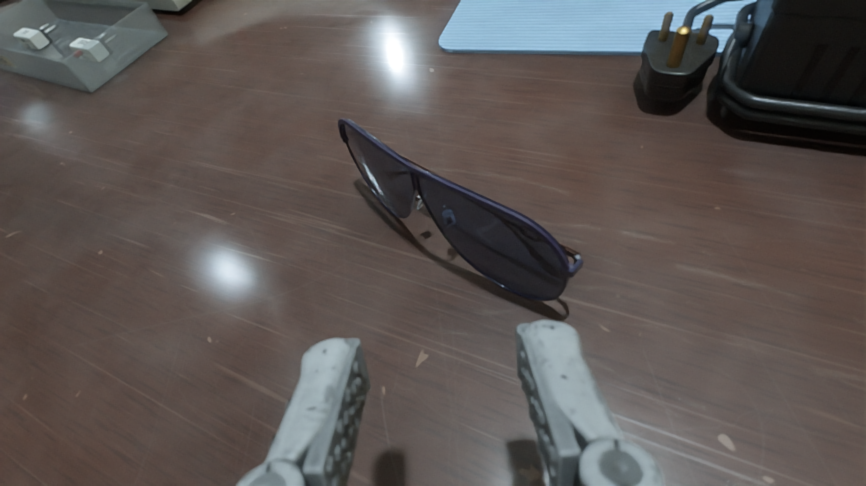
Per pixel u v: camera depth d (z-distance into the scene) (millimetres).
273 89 359
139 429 208
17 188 351
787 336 174
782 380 165
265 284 243
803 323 175
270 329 225
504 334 198
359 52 365
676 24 296
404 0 401
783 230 199
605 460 70
